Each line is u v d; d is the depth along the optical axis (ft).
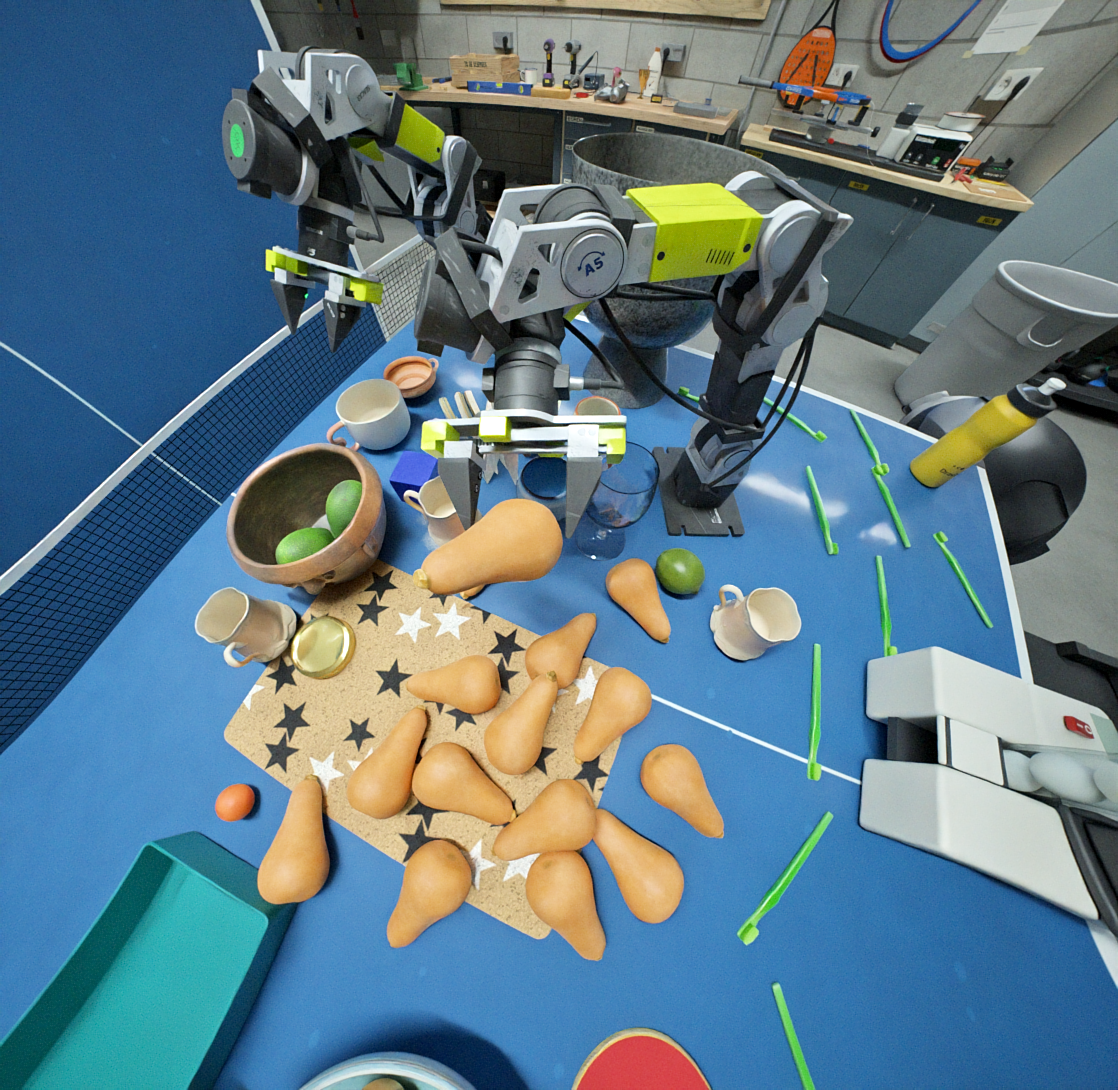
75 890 1.039
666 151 1.542
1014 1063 0.915
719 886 1.125
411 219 1.488
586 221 0.626
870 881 1.111
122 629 1.489
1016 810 0.912
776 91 5.572
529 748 1.157
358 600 1.589
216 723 1.330
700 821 1.128
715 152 1.475
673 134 5.456
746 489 1.938
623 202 0.666
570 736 1.352
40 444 1.609
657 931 1.065
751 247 0.719
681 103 5.444
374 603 1.585
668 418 2.179
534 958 1.027
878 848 1.160
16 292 1.381
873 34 4.744
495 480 1.927
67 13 1.305
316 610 1.562
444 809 1.118
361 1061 0.748
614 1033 0.931
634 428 2.130
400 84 5.959
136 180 1.564
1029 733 1.015
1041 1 4.291
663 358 2.032
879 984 0.975
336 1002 0.946
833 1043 0.915
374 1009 0.944
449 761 1.134
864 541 1.800
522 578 0.860
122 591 2.223
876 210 5.276
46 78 1.298
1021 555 2.582
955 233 5.017
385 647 1.495
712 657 1.512
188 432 2.316
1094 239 4.672
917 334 6.686
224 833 1.152
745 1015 0.947
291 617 1.472
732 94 5.845
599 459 0.820
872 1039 0.920
